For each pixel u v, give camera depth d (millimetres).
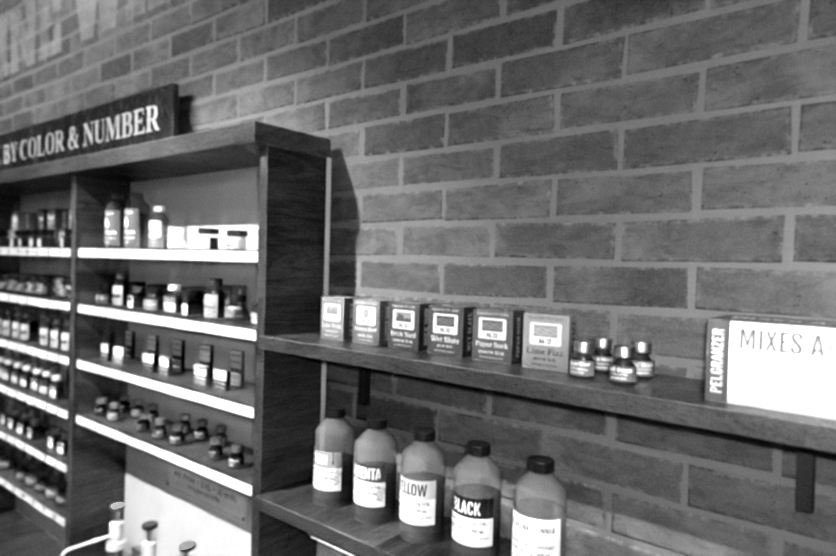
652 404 674
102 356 1675
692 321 828
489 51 1030
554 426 960
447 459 1091
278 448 1172
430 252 1113
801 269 752
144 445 1424
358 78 1226
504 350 876
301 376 1208
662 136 850
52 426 2086
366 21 1212
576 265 935
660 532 856
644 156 866
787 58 759
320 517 1046
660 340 855
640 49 870
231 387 1352
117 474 1767
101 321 1712
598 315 912
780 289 763
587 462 925
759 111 778
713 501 813
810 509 713
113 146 1786
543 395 758
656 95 858
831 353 598
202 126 1589
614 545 899
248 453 1365
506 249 1009
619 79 892
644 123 869
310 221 1209
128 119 1727
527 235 985
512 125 1001
